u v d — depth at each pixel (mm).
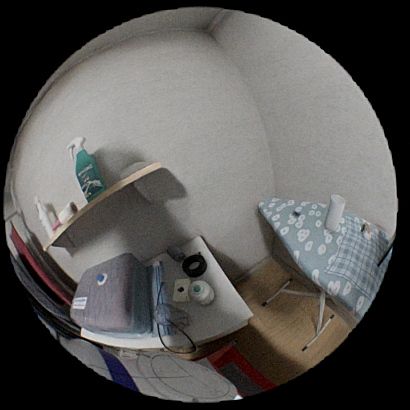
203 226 596
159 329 199
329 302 237
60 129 159
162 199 481
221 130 466
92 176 251
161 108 349
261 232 806
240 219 673
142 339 155
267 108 421
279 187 661
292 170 505
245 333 465
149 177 433
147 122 354
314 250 211
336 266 121
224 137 482
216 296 283
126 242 477
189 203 529
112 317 138
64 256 324
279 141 492
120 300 199
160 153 418
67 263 340
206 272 381
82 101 167
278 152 540
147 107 327
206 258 442
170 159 439
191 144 447
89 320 99
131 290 268
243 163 560
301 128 321
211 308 250
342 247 141
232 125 473
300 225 316
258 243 843
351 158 137
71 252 350
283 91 264
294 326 309
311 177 399
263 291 759
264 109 443
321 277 136
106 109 256
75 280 382
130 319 168
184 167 470
